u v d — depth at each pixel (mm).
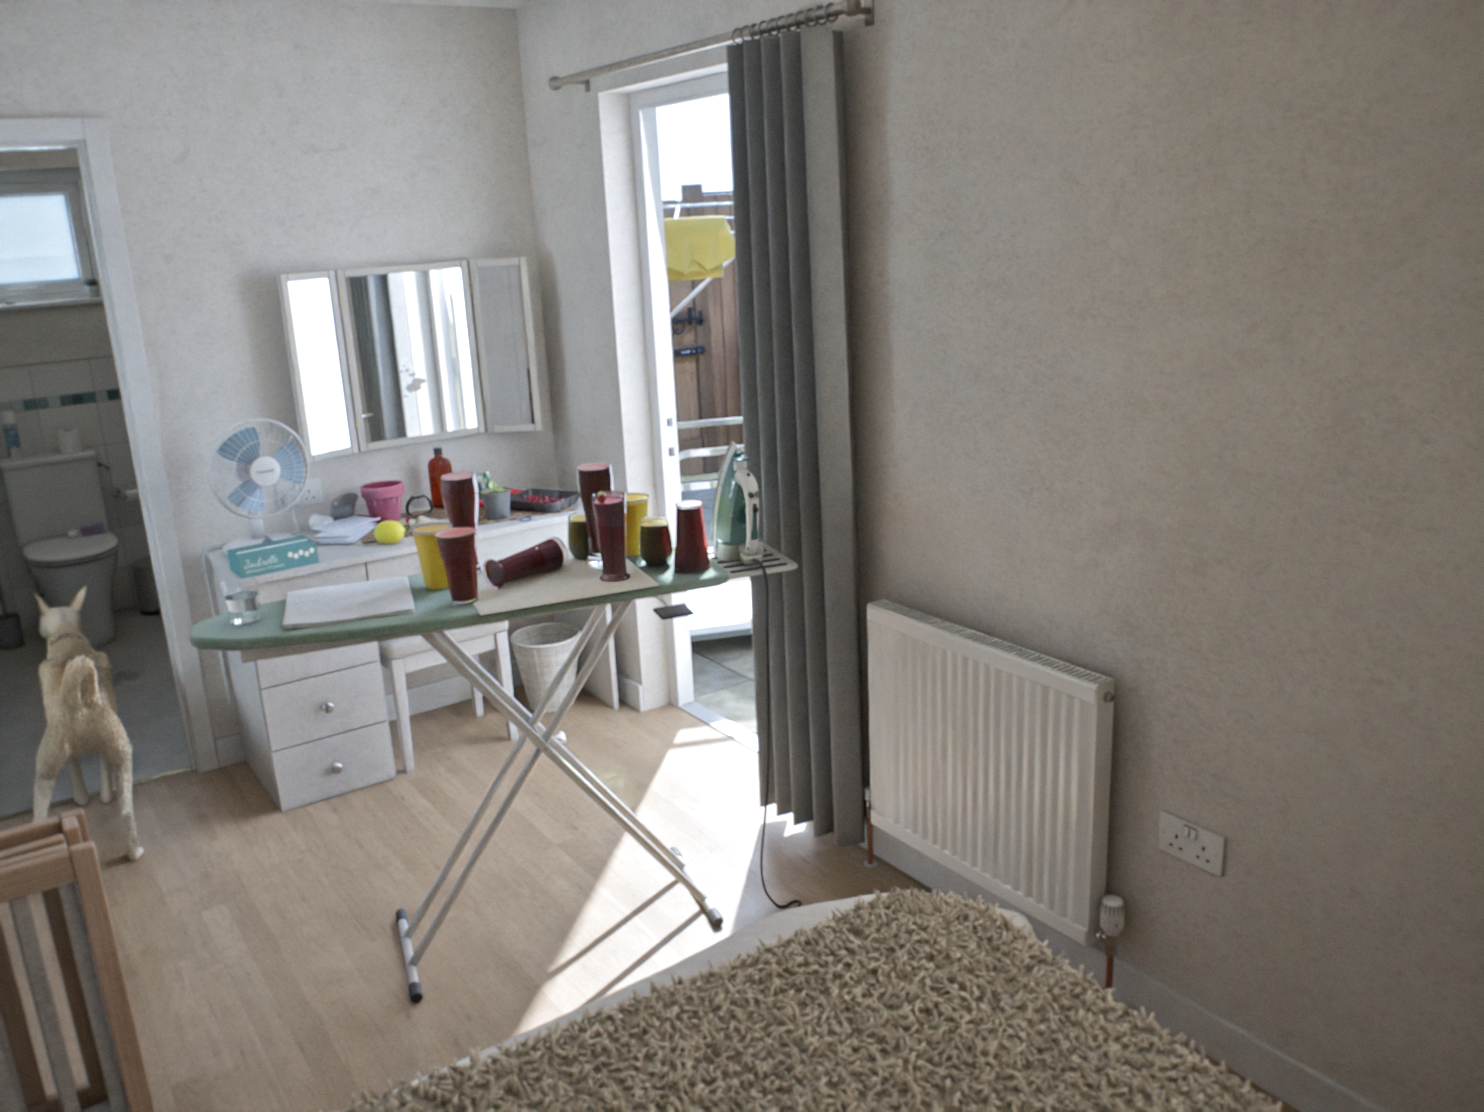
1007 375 2521
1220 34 1977
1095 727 2396
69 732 3266
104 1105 1902
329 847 3411
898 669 2883
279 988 2777
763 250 2906
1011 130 2384
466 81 3990
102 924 1783
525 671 4237
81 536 5263
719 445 7771
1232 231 2030
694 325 7483
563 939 2918
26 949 1733
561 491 4143
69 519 5367
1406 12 1730
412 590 2718
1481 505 1779
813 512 2961
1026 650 2578
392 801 3669
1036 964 1619
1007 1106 1382
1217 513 2163
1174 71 2061
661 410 3977
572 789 3690
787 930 1731
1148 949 2499
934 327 2673
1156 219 2149
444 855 3338
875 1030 1513
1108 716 2409
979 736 2689
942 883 3007
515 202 4171
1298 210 1926
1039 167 2344
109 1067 1851
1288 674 2105
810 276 2816
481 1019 2636
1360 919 2076
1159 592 2303
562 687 4256
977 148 2467
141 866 3353
